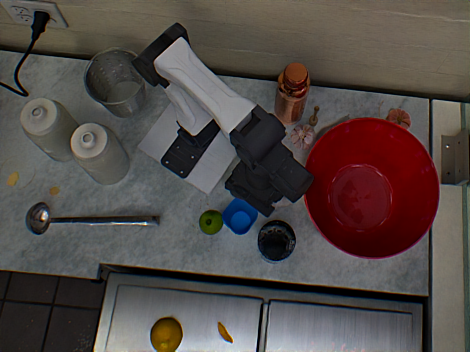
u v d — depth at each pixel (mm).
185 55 1090
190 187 1449
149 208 1423
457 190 1499
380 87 1601
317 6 1237
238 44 1435
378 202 1466
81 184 1432
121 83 1538
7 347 2074
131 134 1489
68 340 2097
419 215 1380
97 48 1530
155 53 1085
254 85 1566
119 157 1464
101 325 1354
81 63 1552
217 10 1291
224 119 1044
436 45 1349
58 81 1528
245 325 1353
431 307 1391
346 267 1405
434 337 1361
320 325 1365
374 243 1391
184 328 1341
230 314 1360
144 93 1464
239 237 1413
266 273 1386
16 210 1397
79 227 1393
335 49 1413
